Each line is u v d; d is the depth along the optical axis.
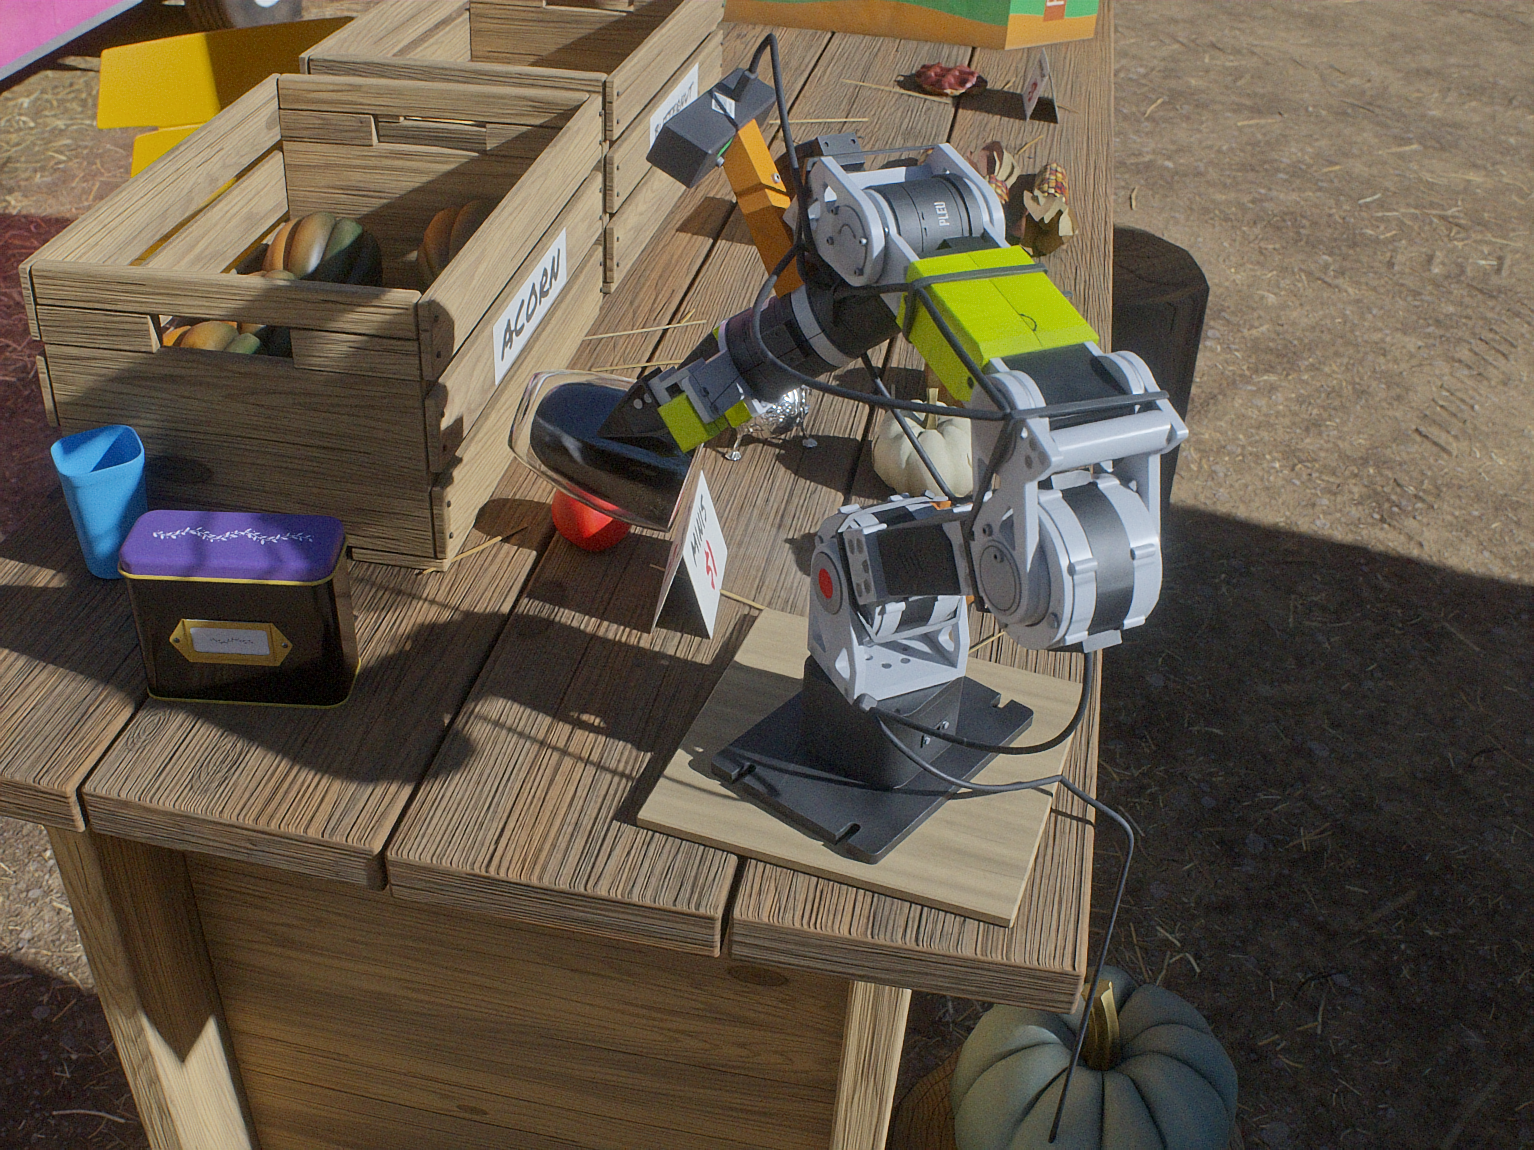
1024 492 0.746
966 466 1.282
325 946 1.344
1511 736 2.514
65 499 1.232
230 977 1.399
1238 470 3.161
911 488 1.293
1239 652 2.675
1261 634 2.718
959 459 1.279
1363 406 3.410
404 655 1.123
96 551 1.161
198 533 1.032
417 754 1.041
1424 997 2.064
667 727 1.072
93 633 1.130
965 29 2.340
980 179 0.857
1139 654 2.661
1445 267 4.079
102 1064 1.905
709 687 1.108
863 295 0.856
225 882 1.325
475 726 1.066
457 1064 1.401
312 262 1.419
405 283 1.564
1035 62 2.306
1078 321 0.790
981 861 0.967
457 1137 1.467
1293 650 2.683
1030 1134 1.197
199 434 1.172
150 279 1.103
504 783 1.022
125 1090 1.876
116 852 1.203
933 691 0.990
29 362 3.367
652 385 0.937
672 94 1.689
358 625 1.149
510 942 1.291
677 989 1.283
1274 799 2.380
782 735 1.041
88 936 1.229
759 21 2.395
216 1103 1.439
